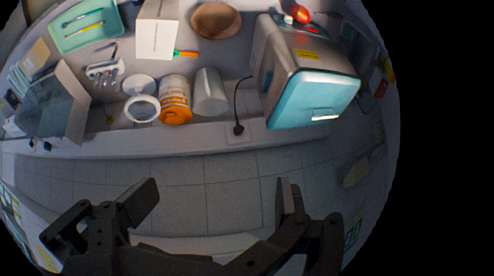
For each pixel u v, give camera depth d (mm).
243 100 781
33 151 707
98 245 50
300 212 58
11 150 750
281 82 382
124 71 659
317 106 411
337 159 594
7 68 376
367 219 308
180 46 577
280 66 371
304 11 339
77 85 637
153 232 567
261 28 431
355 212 418
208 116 761
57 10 316
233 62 651
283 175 615
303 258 416
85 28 429
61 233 56
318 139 656
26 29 733
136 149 672
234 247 312
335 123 675
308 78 315
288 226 53
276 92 423
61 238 52
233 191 615
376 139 552
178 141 671
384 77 358
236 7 434
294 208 63
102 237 55
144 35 362
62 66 516
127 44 544
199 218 582
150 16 331
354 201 461
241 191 611
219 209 590
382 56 259
